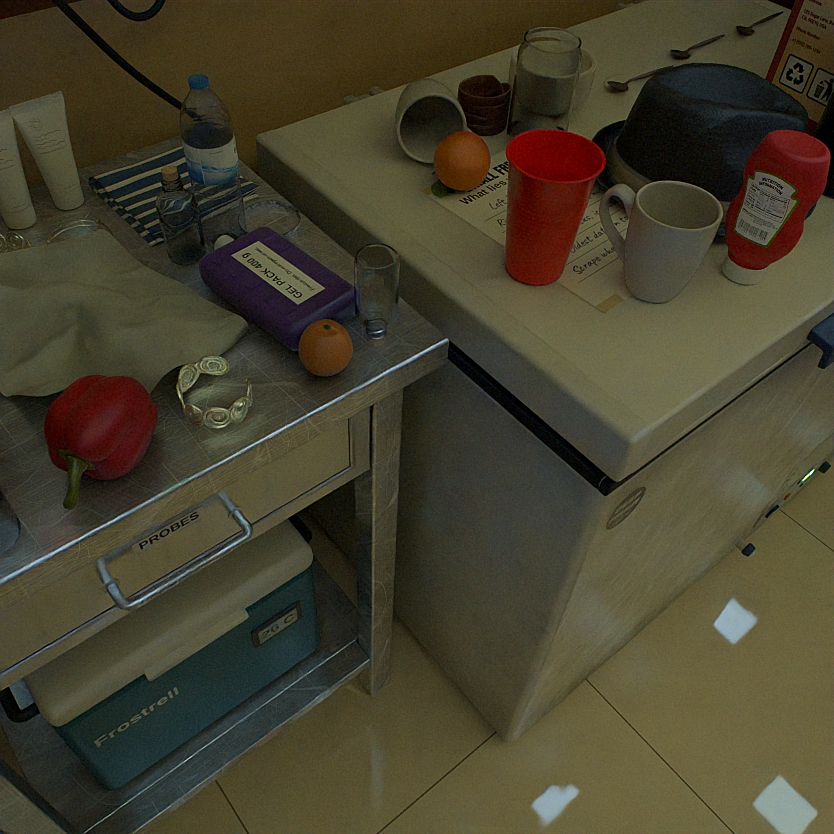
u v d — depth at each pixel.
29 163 0.901
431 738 1.348
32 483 0.633
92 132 0.925
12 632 0.665
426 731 1.355
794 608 1.539
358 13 1.057
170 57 0.930
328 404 0.703
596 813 1.281
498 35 1.247
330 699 1.385
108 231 0.851
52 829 0.924
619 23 1.278
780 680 1.442
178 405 0.694
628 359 0.769
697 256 0.766
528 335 0.784
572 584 0.912
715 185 0.886
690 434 0.831
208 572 1.024
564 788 1.304
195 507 0.722
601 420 0.719
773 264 0.878
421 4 1.115
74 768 1.143
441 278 0.836
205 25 0.933
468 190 0.927
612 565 0.968
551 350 0.771
